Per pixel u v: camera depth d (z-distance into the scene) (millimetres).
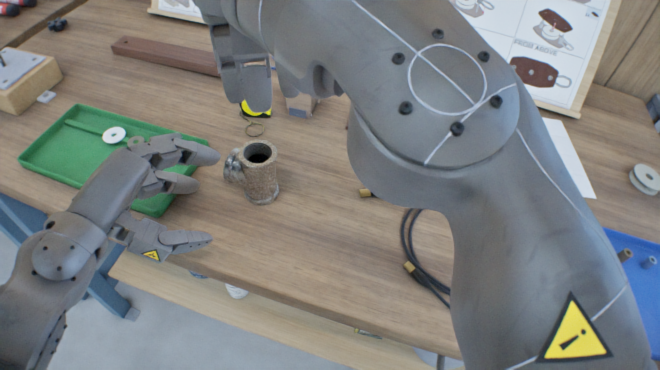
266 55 257
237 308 994
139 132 517
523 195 119
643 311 396
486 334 113
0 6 714
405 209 472
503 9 601
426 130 120
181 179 414
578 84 612
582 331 98
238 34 253
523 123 130
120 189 298
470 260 128
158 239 322
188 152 381
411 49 125
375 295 393
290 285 393
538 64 618
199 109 564
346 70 130
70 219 264
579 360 96
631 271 432
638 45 656
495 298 112
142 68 623
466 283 126
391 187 150
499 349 109
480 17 614
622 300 103
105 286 1024
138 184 315
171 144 358
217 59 346
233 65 361
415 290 401
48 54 636
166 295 998
